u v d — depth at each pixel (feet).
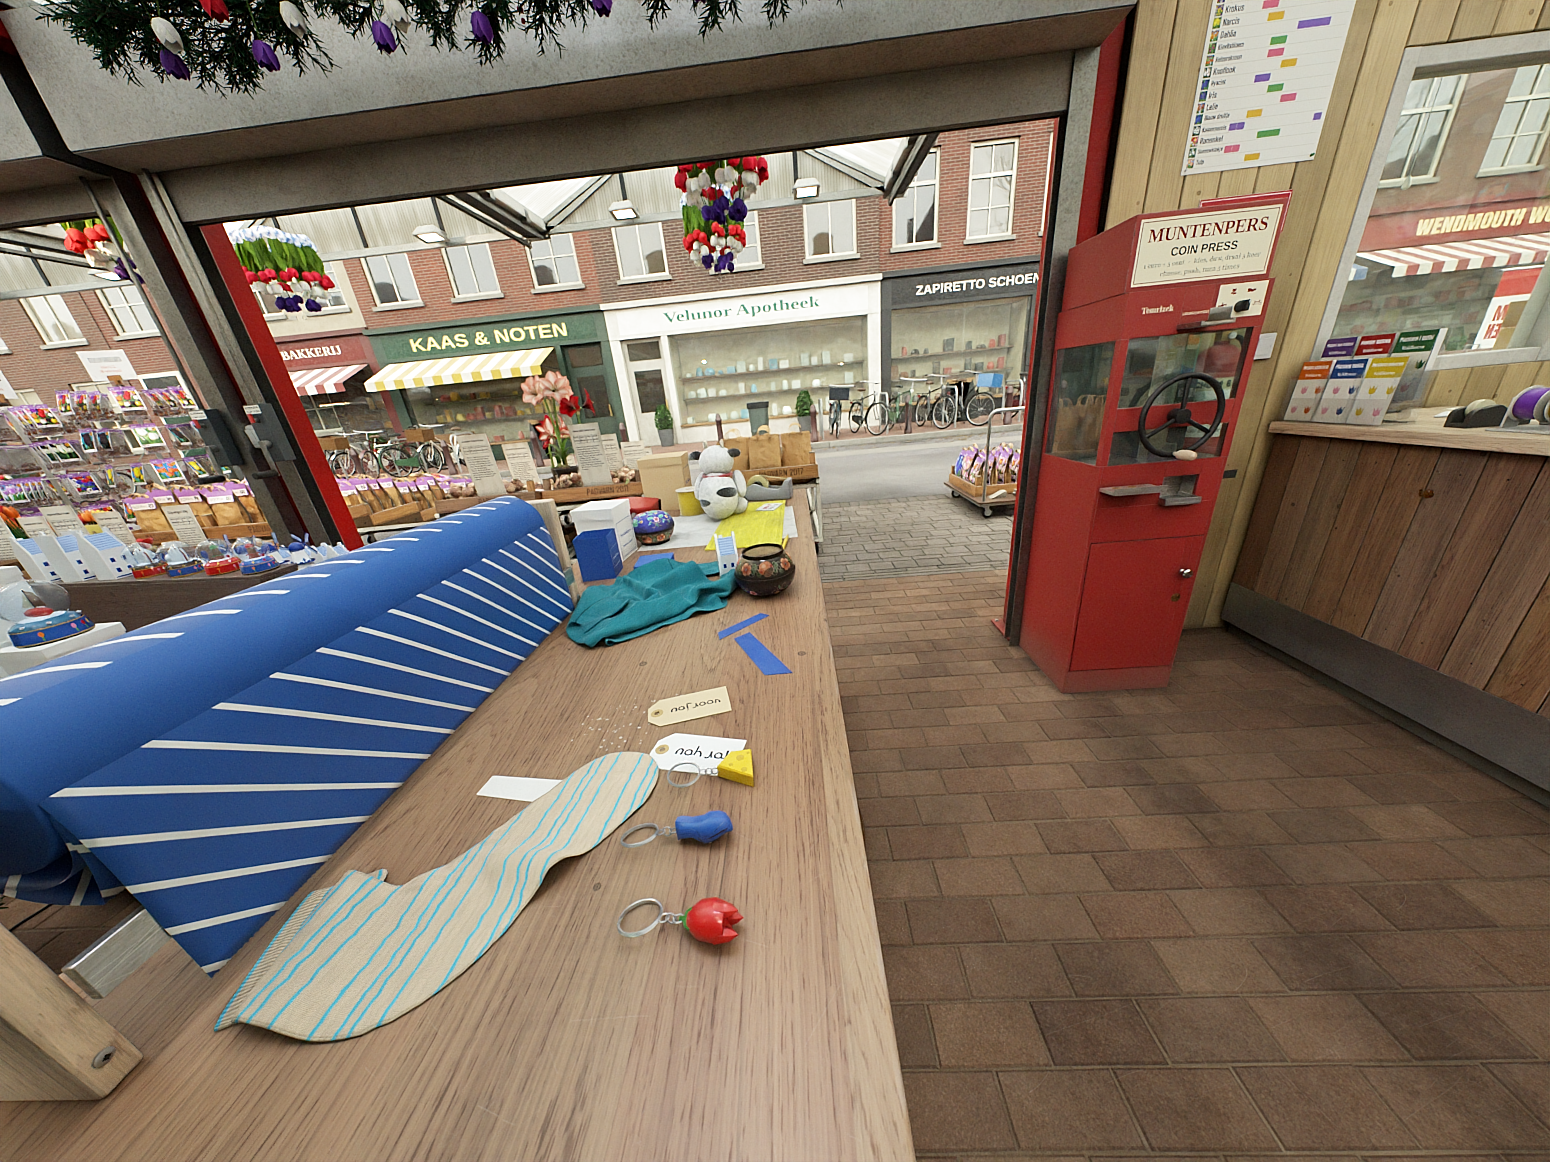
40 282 14.982
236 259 6.098
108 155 4.859
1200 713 5.495
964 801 4.659
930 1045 2.981
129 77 4.061
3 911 4.489
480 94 4.514
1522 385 5.814
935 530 12.993
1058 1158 2.509
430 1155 0.679
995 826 4.373
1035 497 6.362
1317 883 3.666
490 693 1.722
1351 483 5.248
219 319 5.782
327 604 1.213
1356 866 3.754
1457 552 4.440
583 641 2.070
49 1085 0.752
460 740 1.562
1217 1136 2.530
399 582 1.417
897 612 8.587
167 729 0.877
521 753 1.474
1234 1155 2.470
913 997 3.221
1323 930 3.367
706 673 1.807
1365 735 4.972
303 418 6.790
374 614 1.315
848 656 7.354
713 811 1.130
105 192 5.319
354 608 1.266
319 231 14.276
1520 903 3.413
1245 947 3.315
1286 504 5.963
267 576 3.835
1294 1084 2.682
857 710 6.116
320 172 5.227
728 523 3.872
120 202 5.351
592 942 0.931
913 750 5.361
